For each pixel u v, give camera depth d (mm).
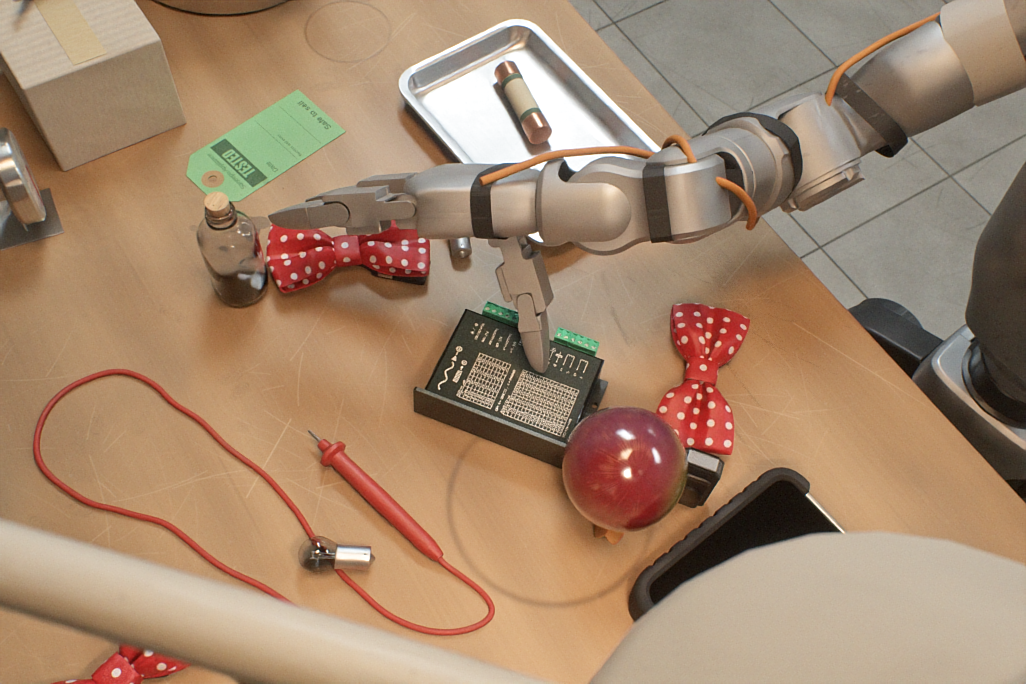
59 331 748
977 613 184
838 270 1928
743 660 198
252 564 674
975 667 165
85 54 758
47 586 178
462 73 889
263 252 792
